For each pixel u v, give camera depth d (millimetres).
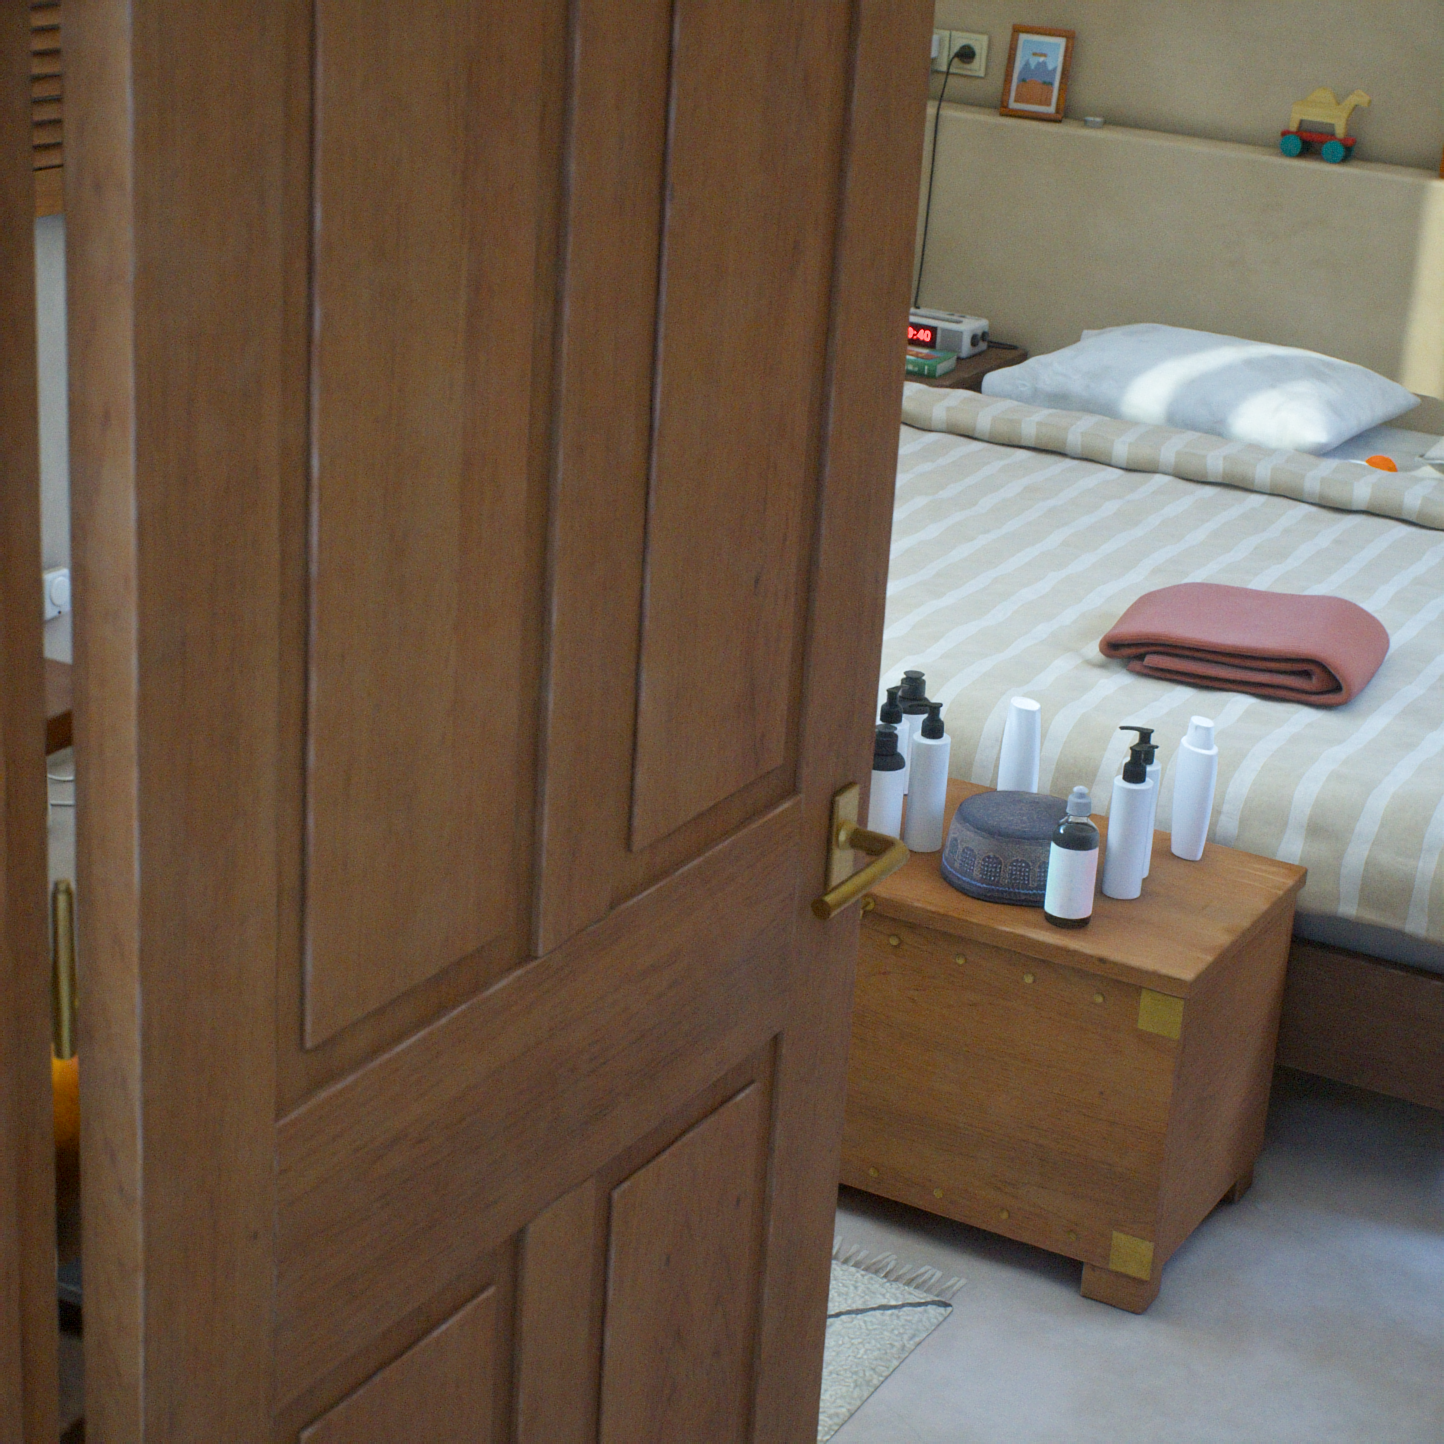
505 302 1599
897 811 3621
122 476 1358
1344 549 4712
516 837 1747
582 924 1827
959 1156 3584
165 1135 1491
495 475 1629
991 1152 3560
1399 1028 3740
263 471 1440
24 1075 1459
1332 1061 3799
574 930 1819
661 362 1763
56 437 4776
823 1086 2214
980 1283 3575
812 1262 2271
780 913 2078
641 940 1901
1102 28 5891
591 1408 2006
